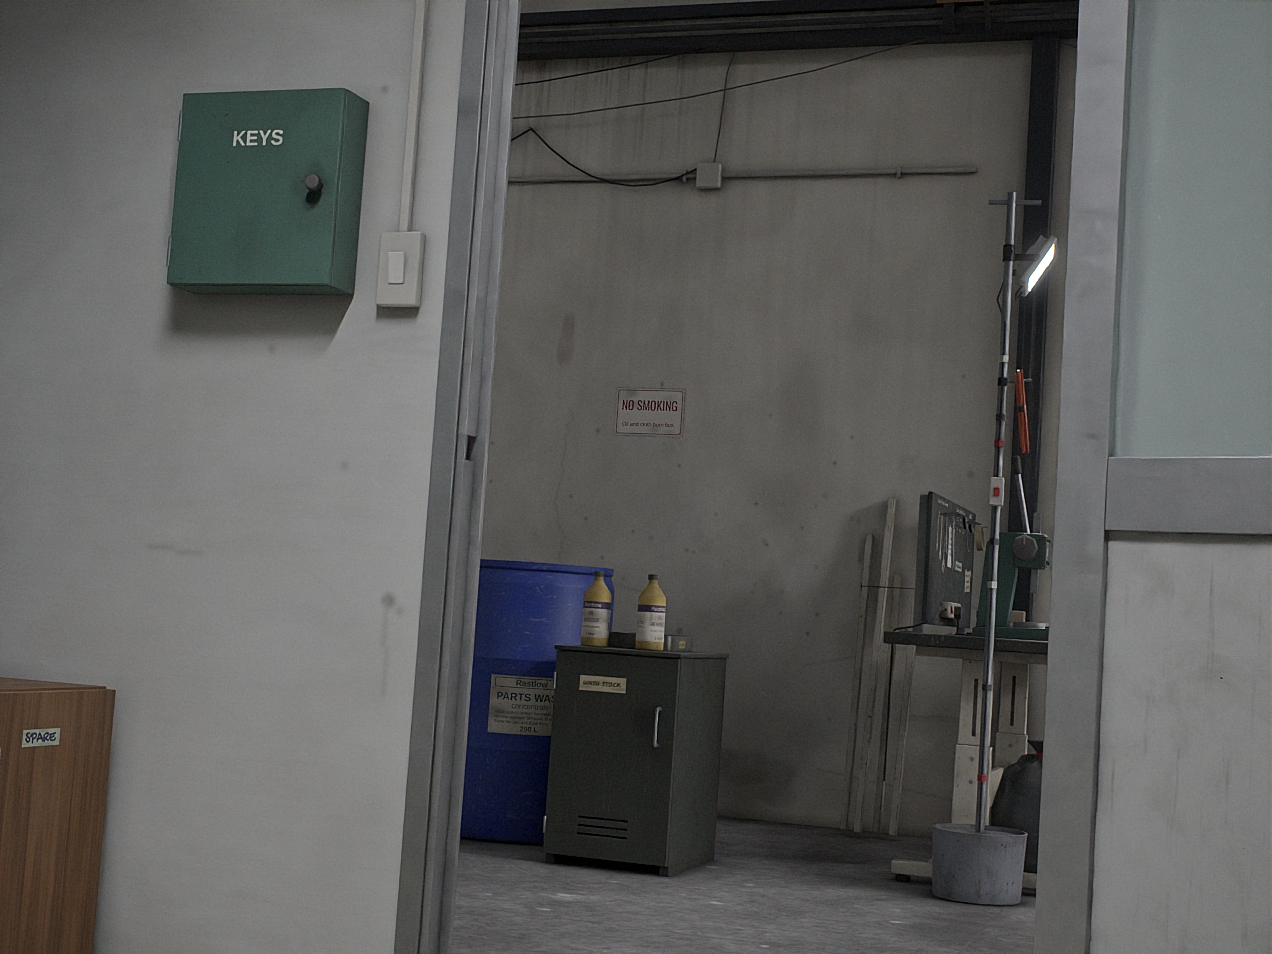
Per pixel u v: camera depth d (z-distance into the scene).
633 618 7.424
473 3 2.905
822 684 7.144
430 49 2.929
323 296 2.949
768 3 7.366
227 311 3.005
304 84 2.999
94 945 2.969
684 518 7.395
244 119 2.926
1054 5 7.017
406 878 2.795
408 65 2.939
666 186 7.562
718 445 7.378
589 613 5.605
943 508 6.058
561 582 6.022
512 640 5.984
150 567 3.005
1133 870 2.384
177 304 3.037
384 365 2.900
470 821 5.969
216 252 2.918
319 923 2.842
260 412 2.966
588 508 7.535
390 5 2.961
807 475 7.246
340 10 2.990
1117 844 2.401
